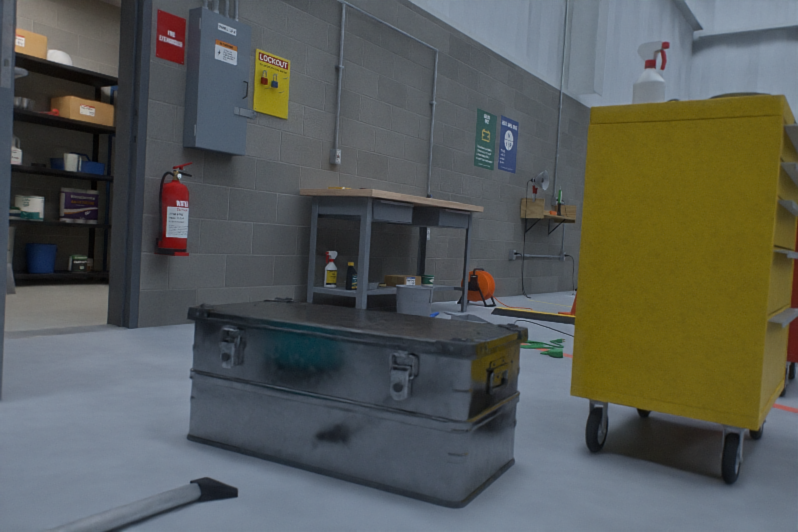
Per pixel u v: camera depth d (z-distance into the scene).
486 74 6.619
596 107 1.806
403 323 1.681
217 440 1.714
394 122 5.389
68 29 5.982
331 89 4.732
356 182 5.037
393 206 4.469
